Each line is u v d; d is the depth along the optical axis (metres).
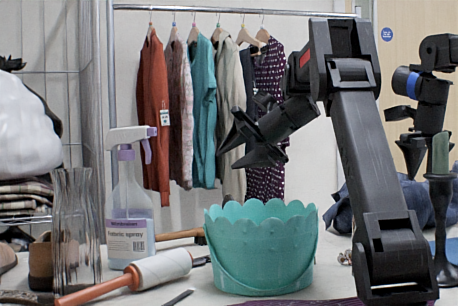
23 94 1.738
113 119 2.204
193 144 2.331
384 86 3.136
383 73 3.130
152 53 2.153
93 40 1.675
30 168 1.720
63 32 2.389
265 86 2.410
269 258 0.899
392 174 0.673
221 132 2.360
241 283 0.898
